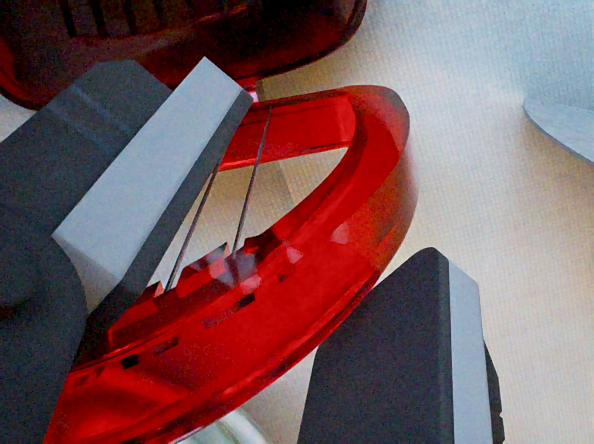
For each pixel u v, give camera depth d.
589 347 0.212
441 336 0.070
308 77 0.172
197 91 0.067
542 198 0.192
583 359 0.213
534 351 0.209
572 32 0.178
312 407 0.081
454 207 0.190
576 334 0.209
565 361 0.212
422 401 0.064
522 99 0.182
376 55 0.173
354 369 0.079
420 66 0.175
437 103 0.179
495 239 0.195
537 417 0.218
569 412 0.219
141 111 0.065
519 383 0.213
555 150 0.188
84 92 0.060
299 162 0.179
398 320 0.079
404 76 0.176
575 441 0.224
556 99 0.183
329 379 0.082
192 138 0.061
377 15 0.170
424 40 0.173
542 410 0.218
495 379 0.081
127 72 0.067
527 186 0.191
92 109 0.060
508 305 0.203
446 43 0.174
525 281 0.201
